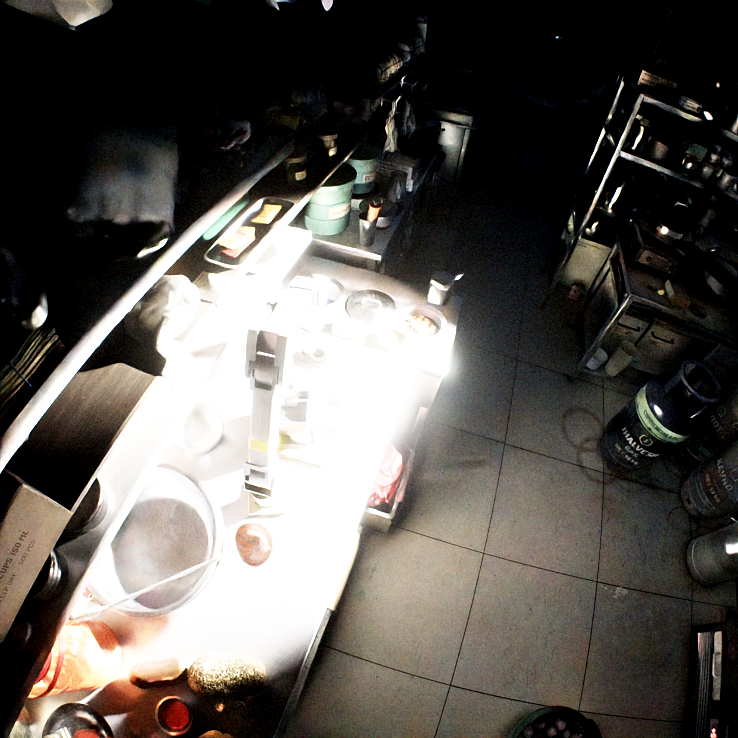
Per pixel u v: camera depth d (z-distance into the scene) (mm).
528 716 1115
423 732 1210
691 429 1510
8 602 349
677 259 1696
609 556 1670
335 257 1729
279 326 787
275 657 741
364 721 1232
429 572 1627
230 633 763
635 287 1726
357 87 1358
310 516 952
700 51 3460
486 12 4260
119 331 665
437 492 1862
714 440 1759
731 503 1523
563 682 1322
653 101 1484
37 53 462
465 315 2598
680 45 3609
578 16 3814
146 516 870
